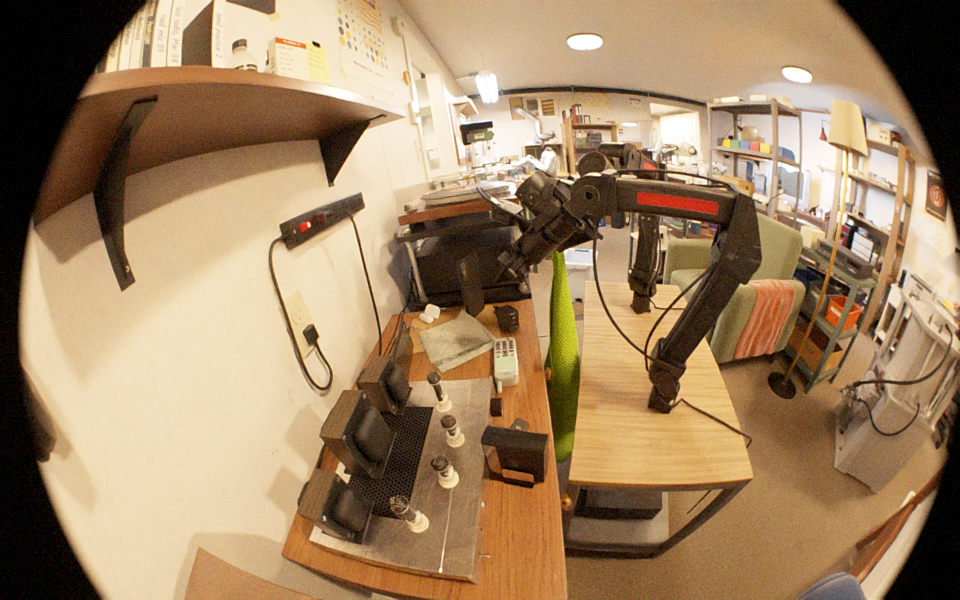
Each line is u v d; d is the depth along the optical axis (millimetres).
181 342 209
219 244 272
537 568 270
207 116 131
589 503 728
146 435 134
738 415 1062
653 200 339
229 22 126
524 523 326
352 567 275
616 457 464
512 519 333
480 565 271
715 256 336
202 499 187
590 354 714
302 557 275
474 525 286
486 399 461
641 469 431
